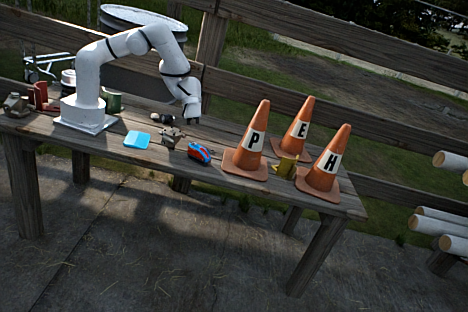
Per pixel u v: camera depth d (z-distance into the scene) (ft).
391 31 117.641
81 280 4.099
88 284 4.079
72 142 3.403
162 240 5.073
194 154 3.684
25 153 3.655
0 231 4.384
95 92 3.589
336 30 4.428
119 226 5.072
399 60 4.609
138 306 4.013
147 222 5.322
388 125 5.182
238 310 4.368
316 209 3.750
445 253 6.124
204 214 5.912
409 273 6.116
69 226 4.792
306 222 6.610
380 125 5.190
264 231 5.977
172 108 4.952
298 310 4.648
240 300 4.516
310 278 4.559
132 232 5.040
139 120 4.277
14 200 4.005
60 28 4.598
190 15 27.387
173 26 7.461
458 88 4.791
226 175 3.691
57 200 5.178
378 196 5.996
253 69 17.683
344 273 5.603
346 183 4.400
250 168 3.839
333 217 3.895
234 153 3.969
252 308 4.458
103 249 4.607
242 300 4.525
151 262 4.648
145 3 26.450
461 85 4.764
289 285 4.847
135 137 3.805
